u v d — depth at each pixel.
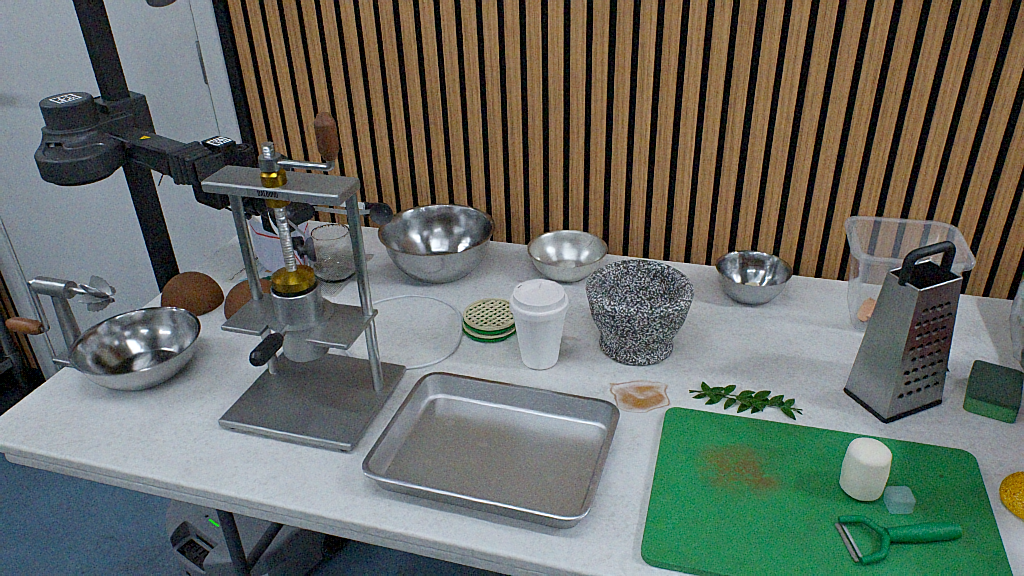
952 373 1.194
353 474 1.042
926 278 1.093
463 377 1.160
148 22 1.676
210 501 1.045
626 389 1.181
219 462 1.068
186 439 1.110
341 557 1.849
